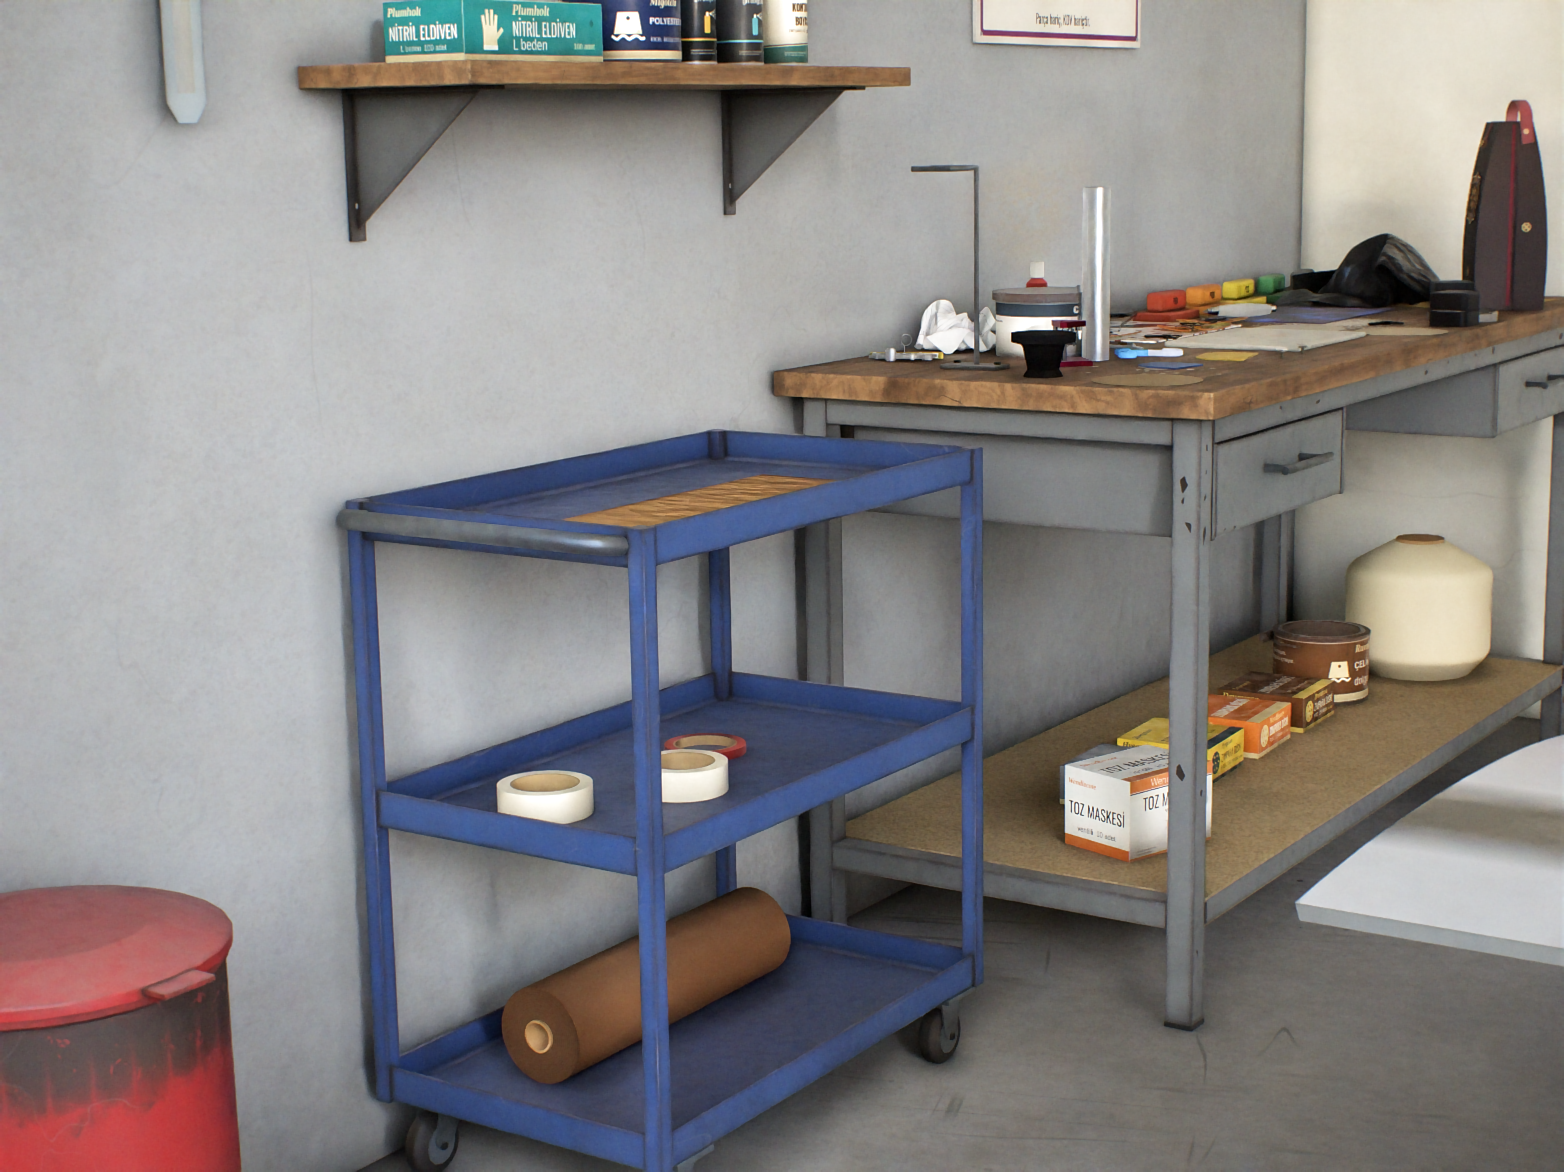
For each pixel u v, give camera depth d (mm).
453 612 2975
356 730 2851
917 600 3912
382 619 2870
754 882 3589
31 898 2307
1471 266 4327
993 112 3973
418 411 2889
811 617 3560
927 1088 3144
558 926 3206
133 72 2486
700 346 3353
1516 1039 3275
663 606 3336
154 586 2573
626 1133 2671
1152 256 4519
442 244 2898
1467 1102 3070
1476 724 4257
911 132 3765
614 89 3115
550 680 3145
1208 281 4738
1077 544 4370
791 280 3525
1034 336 3303
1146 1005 3424
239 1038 2738
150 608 2571
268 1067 2780
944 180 3862
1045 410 3255
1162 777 3503
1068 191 4217
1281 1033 3311
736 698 3374
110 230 2480
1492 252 4293
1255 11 4807
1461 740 4195
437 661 2958
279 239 2677
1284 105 4971
